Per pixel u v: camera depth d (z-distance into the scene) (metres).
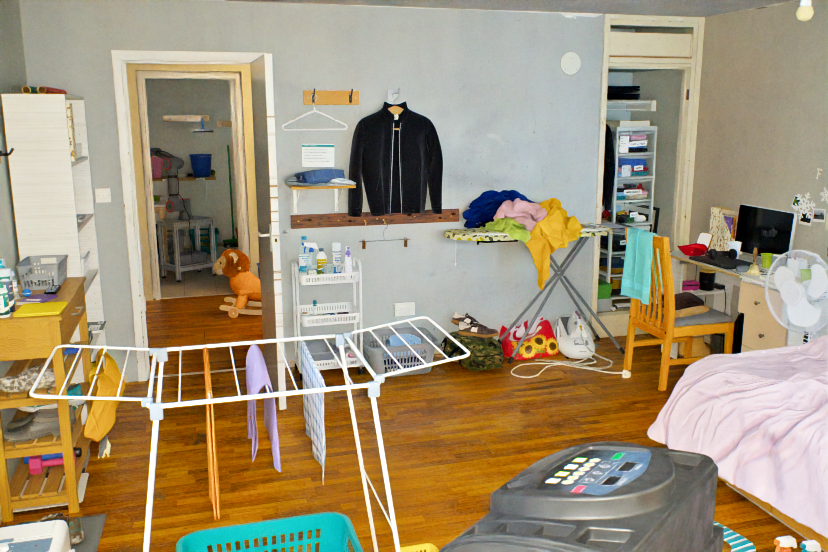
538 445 4.003
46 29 4.437
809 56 4.666
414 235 5.306
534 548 1.310
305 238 4.973
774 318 4.332
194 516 3.310
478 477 3.655
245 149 7.094
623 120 6.207
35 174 3.843
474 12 5.111
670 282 4.638
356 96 4.988
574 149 5.511
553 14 5.265
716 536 1.589
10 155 3.795
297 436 4.123
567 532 1.354
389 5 4.910
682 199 5.829
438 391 4.782
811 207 4.719
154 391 4.797
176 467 3.768
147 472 3.716
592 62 5.415
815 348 3.735
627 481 1.414
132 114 6.767
